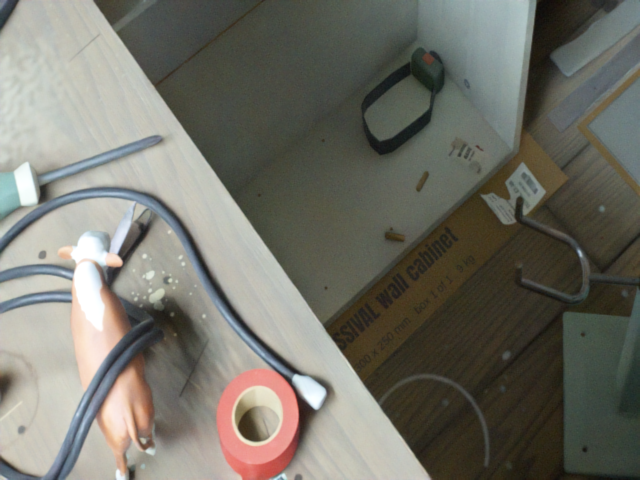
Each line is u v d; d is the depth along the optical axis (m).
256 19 1.728
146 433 0.798
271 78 1.824
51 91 0.997
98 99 0.991
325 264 1.851
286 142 1.939
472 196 1.913
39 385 0.878
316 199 1.904
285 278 0.909
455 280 1.847
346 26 1.883
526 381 1.773
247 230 0.929
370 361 1.793
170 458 0.849
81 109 0.987
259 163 1.919
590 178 1.924
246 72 1.776
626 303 1.823
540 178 1.922
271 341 0.886
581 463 1.707
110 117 0.982
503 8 1.777
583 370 1.770
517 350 1.795
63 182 0.956
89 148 0.970
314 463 0.843
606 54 2.031
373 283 1.846
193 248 0.916
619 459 1.707
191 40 1.855
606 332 1.796
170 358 0.884
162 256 0.922
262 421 0.859
